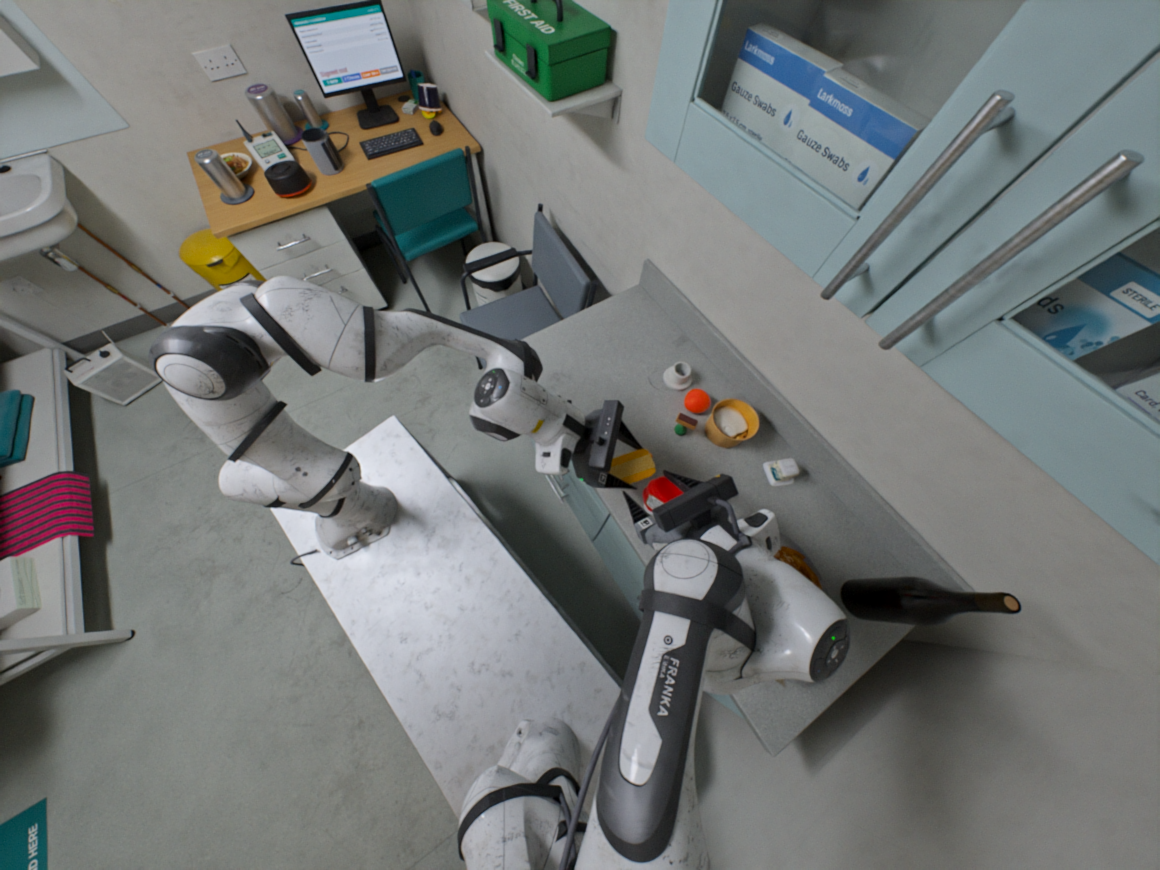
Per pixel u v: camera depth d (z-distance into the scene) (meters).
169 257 1.979
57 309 1.909
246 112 1.714
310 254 1.756
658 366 1.041
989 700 0.666
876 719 0.776
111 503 1.763
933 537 0.745
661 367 1.040
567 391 1.005
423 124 1.812
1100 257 0.251
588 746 0.833
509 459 1.871
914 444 0.688
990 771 0.565
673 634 0.328
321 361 0.513
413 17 1.747
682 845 0.247
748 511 0.872
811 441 0.874
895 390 0.671
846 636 0.364
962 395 0.352
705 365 1.044
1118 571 0.530
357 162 1.681
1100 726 0.533
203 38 1.496
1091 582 0.562
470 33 1.363
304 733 1.406
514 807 0.508
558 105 0.846
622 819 0.254
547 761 0.672
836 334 0.715
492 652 0.908
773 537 0.509
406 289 2.342
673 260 1.009
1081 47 0.220
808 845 0.629
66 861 1.260
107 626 1.549
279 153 1.615
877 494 0.800
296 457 0.670
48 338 1.864
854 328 0.680
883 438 0.735
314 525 1.031
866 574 0.817
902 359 0.636
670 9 0.415
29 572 1.418
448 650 0.909
